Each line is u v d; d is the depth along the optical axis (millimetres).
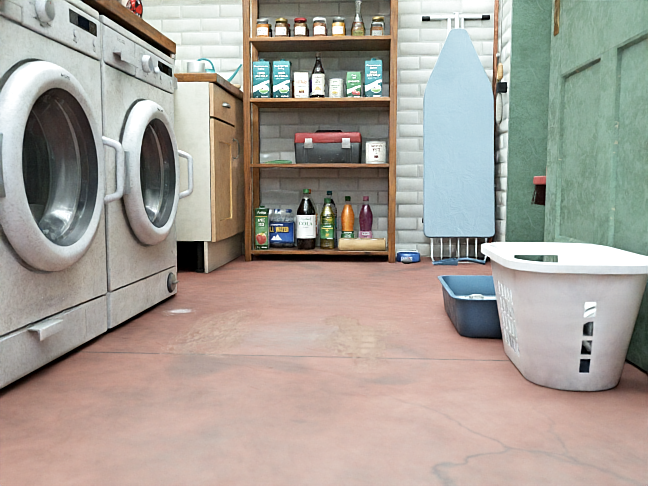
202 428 1076
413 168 3637
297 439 1030
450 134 3396
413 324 1885
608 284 1215
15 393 1256
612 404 1197
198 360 1495
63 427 1080
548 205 2058
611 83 1568
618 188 1552
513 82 3194
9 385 1306
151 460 951
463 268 3163
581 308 1230
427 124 3408
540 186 2290
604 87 1611
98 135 1547
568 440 1028
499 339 1703
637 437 1040
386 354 1550
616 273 1190
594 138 1705
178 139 2926
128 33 1849
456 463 942
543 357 1282
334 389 1283
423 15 3556
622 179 1529
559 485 873
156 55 2102
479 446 1004
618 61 1541
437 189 3386
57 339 1440
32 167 1636
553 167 2009
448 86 3410
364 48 3512
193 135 2919
